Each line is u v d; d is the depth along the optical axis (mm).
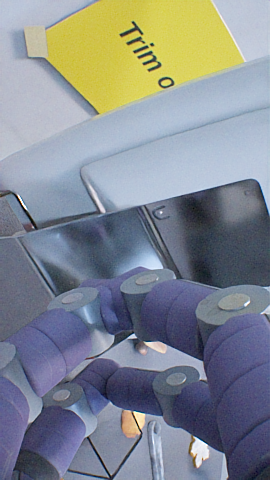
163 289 123
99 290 140
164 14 263
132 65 312
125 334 272
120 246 245
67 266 246
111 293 138
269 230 214
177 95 205
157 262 252
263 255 224
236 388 70
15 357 106
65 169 252
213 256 237
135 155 224
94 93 345
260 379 67
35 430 134
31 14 272
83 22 275
